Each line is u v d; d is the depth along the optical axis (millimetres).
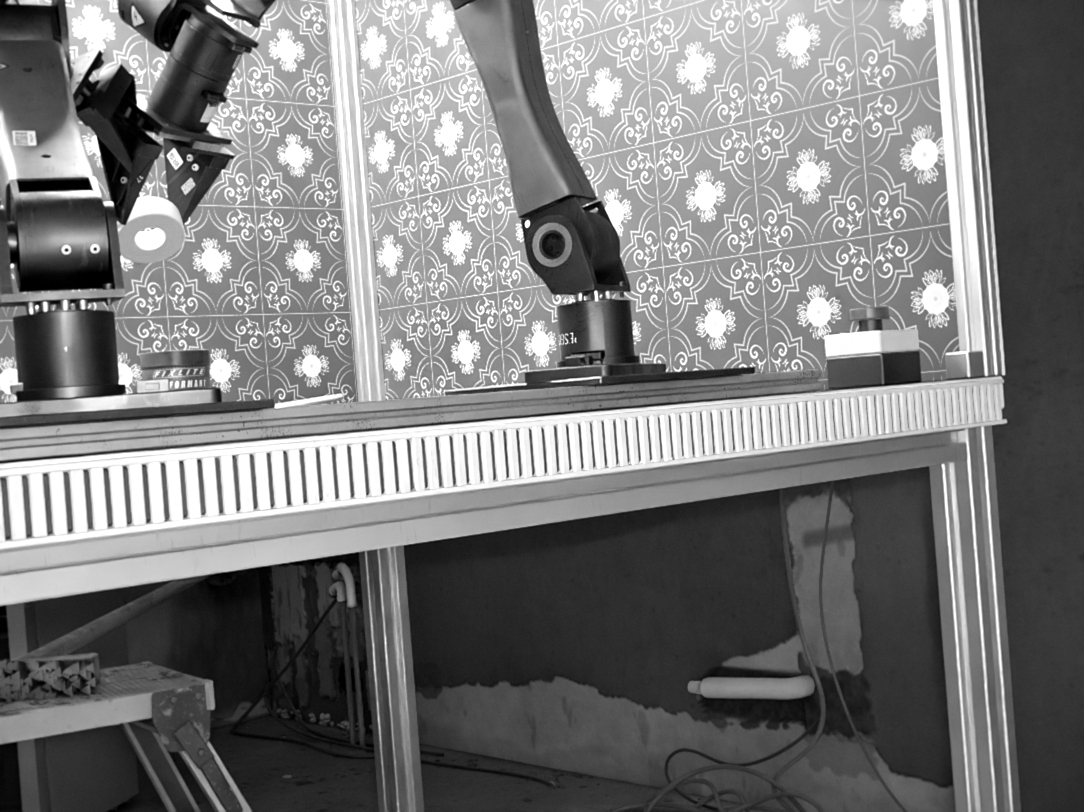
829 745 3171
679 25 1963
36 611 3418
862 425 1456
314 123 2392
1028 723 2826
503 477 1157
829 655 3113
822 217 1827
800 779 3233
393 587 2388
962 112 1657
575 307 1374
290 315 2346
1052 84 2716
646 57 2004
